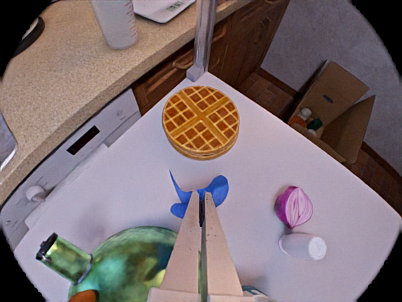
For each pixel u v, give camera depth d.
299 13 1.061
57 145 0.366
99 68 0.402
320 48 1.138
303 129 0.882
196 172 0.400
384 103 1.073
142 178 0.386
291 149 0.440
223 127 0.404
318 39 1.104
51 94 0.368
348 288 0.330
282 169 0.419
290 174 0.416
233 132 0.401
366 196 0.410
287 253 0.347
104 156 0.397
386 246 0.366
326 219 0.384
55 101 0.362
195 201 0.168
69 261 0.221
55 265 0.210
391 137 1.184
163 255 0.254
